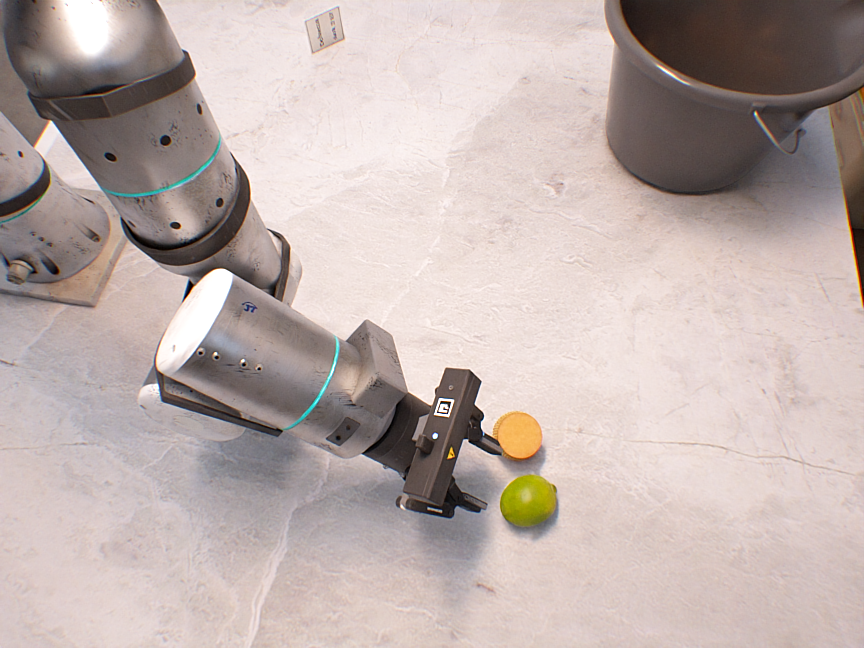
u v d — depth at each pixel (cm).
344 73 105.2
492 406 77.0
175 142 42.4
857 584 66.7
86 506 72.7
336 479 73.3
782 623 65.1
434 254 87.7
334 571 68.6
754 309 82.3
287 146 97.9
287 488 73.0
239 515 71.7
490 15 111.1
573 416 76.1
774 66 89.5
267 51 108.3
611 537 69.5
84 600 68.0
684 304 82.9
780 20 86.3
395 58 106.6
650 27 91.1
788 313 81.9
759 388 77.2
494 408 76.9
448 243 88.5
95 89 37.4
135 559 69.8
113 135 40.0
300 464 74.3
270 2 114.4
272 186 94.2
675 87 69.7
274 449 75.2
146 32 37.9
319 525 70.9
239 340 44.9
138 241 51.9
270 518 71.4
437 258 87.4
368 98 102.4
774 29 87.5
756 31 89.4
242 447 75.4
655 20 90.5
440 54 106.8
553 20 110.0
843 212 89.2
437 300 84.2
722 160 80.7
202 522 71.5
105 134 39.8
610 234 88.5
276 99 102.8
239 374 45.5
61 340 82.9
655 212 90.1
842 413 75.4
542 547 69.2
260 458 74.7
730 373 78.2
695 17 91.2
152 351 81.8
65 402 78.8
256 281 57.3
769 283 84.1
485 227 89.7
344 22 111.3
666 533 69.6
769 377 77.8
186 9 114.1
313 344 49.0
